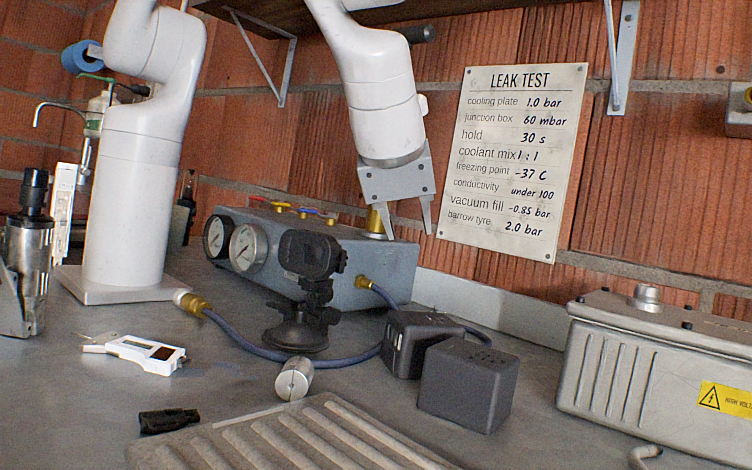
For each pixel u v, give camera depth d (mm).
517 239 674
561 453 321
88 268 472
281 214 762
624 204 595
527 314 621
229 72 1211
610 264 602
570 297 629
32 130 2129
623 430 366
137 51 460
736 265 512
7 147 2042
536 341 610
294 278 581
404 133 434
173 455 215
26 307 327
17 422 221
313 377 383
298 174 996
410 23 843
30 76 2079
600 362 378
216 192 1193
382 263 612
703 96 548
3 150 2029
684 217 551
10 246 318
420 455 264
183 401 299
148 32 459
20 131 2082
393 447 272
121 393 288
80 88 2104
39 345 322
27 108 2092
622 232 593
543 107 668
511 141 694
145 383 310
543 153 662
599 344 381
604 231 607
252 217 660
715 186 532
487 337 576
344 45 385
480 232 712
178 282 542
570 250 635
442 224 755
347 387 376
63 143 2202
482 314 661
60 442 219
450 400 346
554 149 653
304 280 464
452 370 347
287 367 337
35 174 328
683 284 548
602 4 632
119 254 474
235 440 244
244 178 1118
